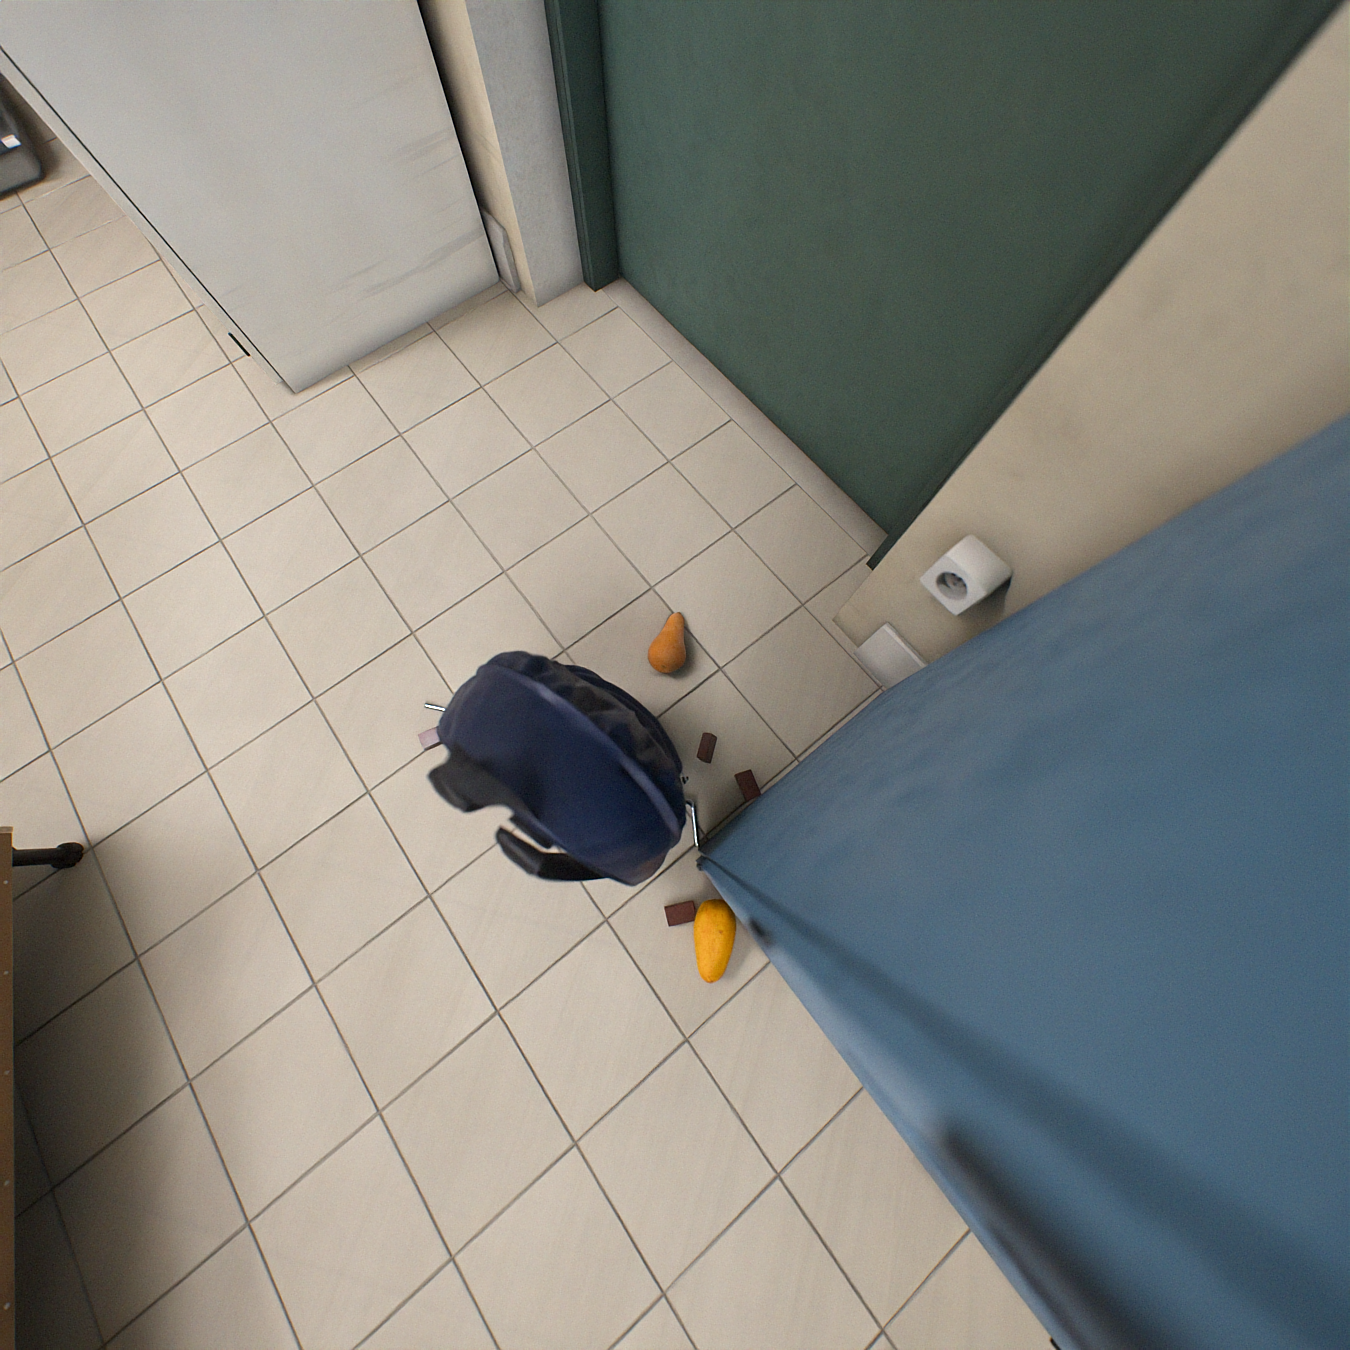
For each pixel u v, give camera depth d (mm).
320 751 841
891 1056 105
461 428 1029
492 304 1126
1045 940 100
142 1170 680
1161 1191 59
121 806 817
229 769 833
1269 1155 52
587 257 1073
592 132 888
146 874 787
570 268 1099
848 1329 629
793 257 752
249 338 937
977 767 212
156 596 925
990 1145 75
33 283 1154
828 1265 647
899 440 794
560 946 755
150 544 956
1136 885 95
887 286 665
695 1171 676
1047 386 409
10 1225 581
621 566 936
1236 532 236
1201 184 286
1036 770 169
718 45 655
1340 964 62
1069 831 126
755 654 885
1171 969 76
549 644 893
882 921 155
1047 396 413
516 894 776
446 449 1014
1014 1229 62
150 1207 668
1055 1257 57
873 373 760
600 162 934
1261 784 95
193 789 825
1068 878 111
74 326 1115
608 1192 670
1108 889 100
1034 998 90
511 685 511
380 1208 667
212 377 1071
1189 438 357
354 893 778
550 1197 669
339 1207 667
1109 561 403
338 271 944
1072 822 128
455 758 383
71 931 765
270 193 811
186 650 894
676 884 778
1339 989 60
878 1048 110
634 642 893
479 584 928
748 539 951
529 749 457
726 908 711
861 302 707
